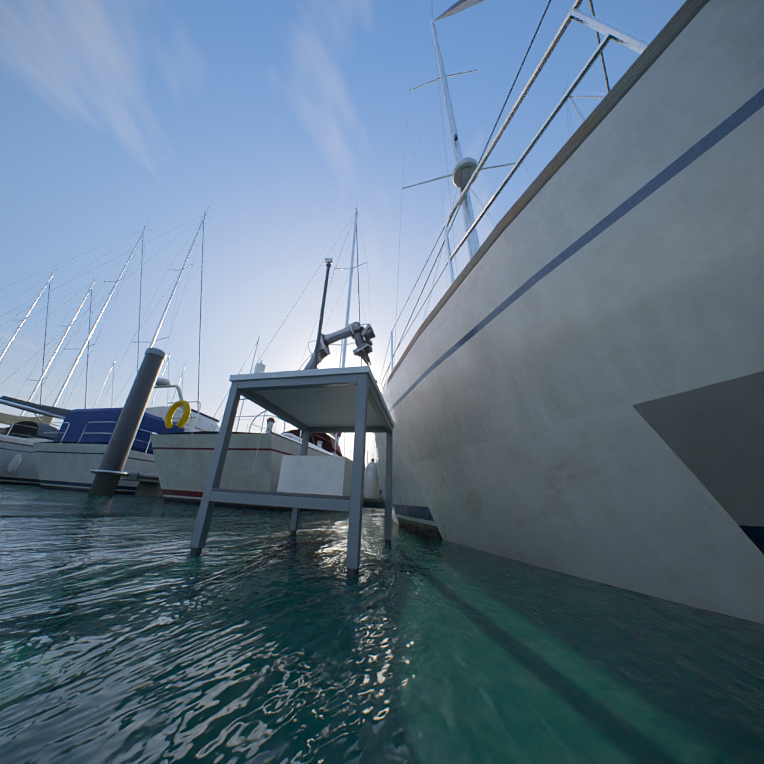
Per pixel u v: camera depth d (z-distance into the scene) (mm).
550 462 976
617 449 773
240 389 1220
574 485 911
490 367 1184
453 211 1620
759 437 533
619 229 717
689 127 581
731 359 554
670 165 616
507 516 1220
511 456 1133
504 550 1289
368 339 1593
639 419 712
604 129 730
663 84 614
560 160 847
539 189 917
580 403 847
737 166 525
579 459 879
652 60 631
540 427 986
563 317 870
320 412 1599
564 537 980
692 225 593
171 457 4682
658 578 734
